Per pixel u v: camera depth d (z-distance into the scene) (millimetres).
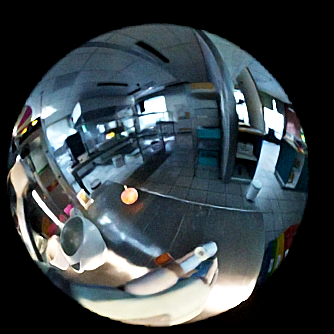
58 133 2100
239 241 101
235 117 737
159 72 1863
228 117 832
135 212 230
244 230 113
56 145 2159
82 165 944
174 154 2713
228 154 1066
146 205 244
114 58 660
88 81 1079
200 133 1566
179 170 1968
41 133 373
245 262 58
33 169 190
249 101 632
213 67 584
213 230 145
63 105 1315
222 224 148
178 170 1976
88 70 652
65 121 2220
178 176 1805
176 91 3737
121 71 1322
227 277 54
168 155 2739
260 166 1339
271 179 933
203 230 153
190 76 2222
